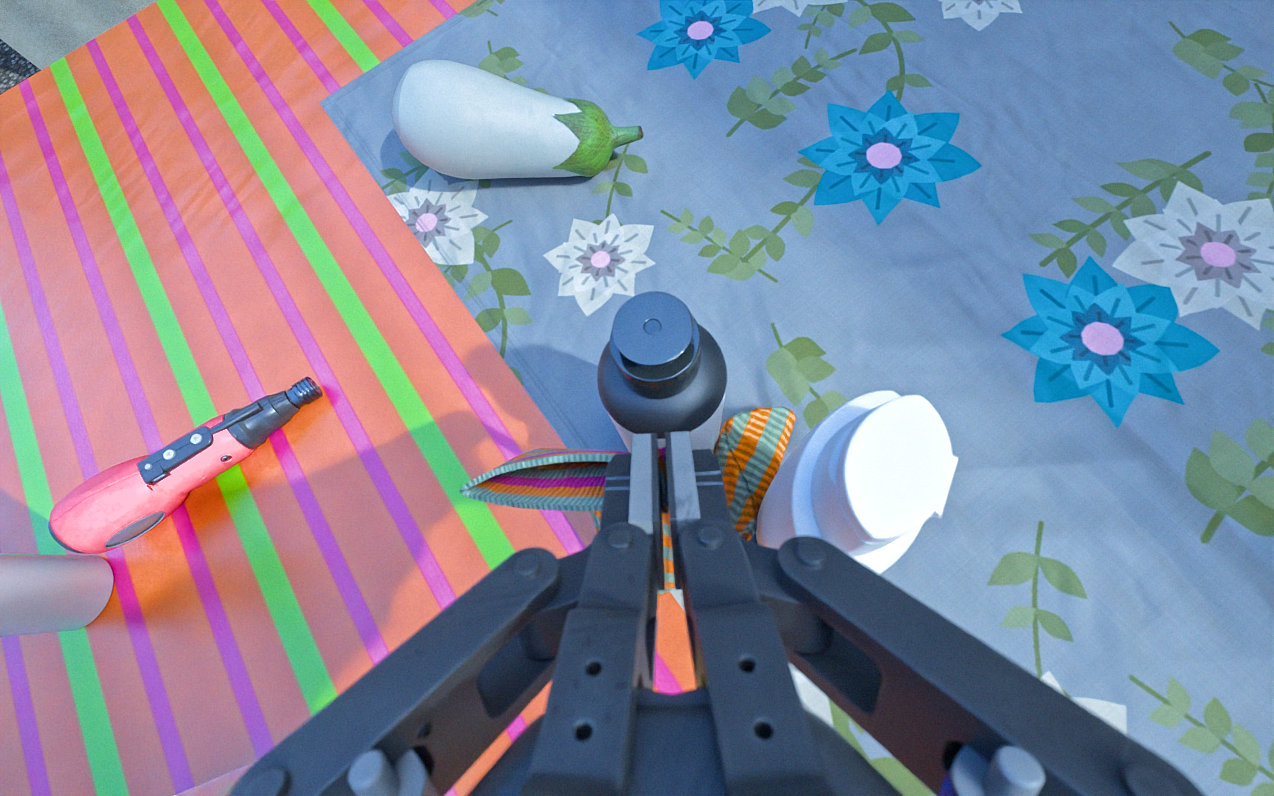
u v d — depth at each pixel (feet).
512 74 1.471
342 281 1.315
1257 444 0.910
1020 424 0.975
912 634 0.269
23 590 0.975
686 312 0.579
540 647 0.340
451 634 0.298
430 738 0.277
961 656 0.256
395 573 1.050
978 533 0.925
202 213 1.465
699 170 1.271
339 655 1.012
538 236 1.273
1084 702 0.825
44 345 1.385
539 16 1.536
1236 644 0.822
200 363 1.293
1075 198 1.109
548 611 0.327
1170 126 1.134
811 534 0.518
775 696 0.233
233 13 1.759
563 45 1.481
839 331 1.085
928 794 0.814
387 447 1.145
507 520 1.054
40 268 1.483
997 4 1.311
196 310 1.351
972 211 1.133
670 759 0.232
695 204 1.240
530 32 1.518
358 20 1.652
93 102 1.705
